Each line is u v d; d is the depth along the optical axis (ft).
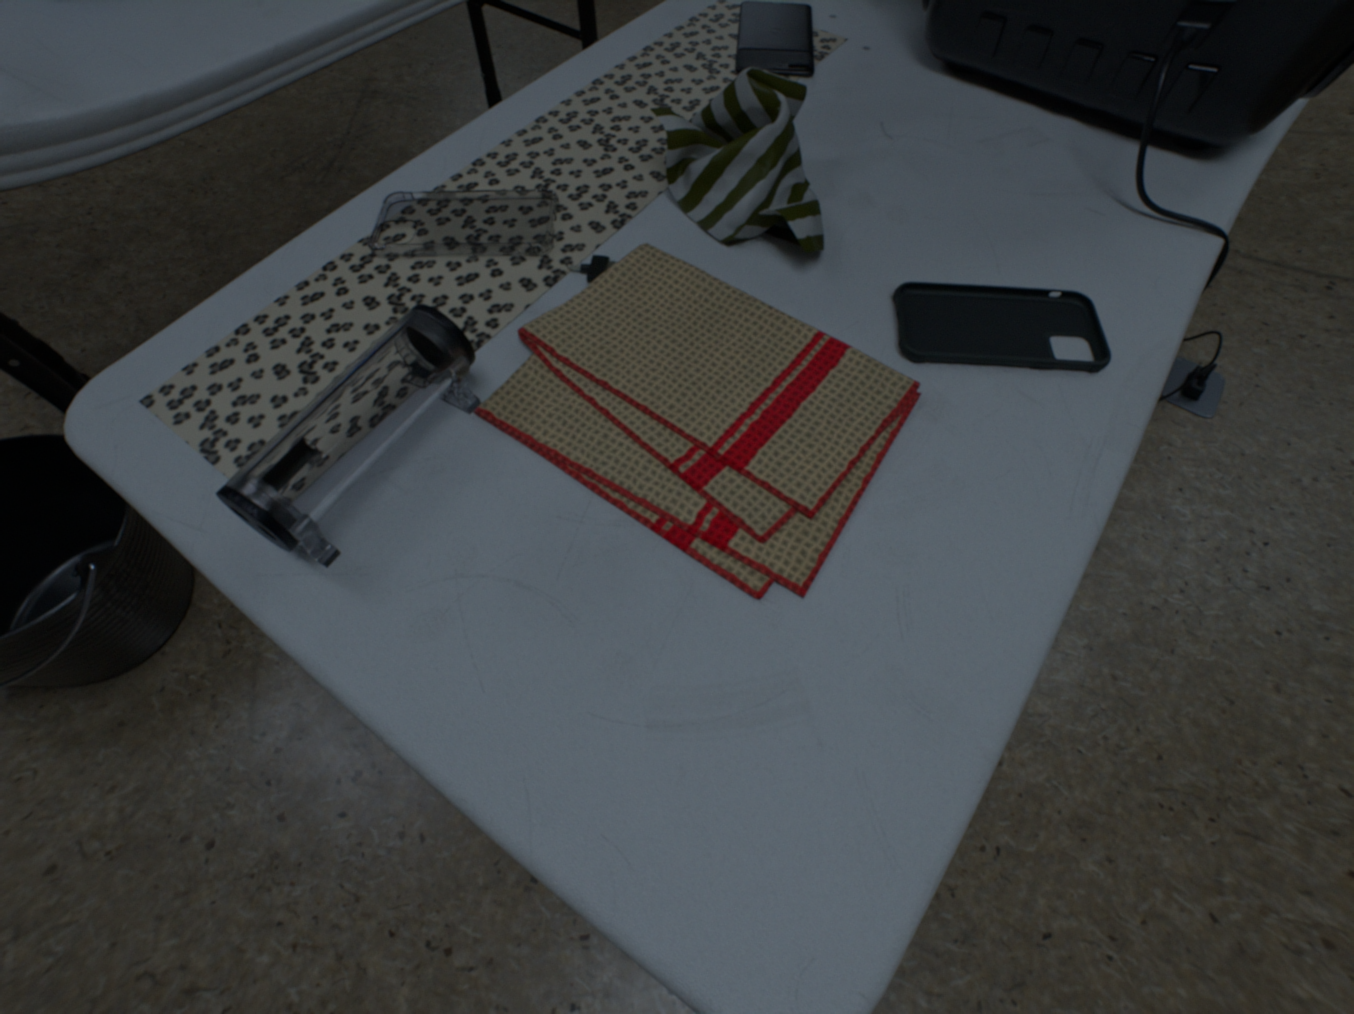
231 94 2.501
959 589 1.328
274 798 3.020
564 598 1.326
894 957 1.016
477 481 1.470
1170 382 4.228
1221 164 2.053
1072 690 3.243
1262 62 1.829
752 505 1.401
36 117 2.219
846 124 2.165
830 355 1.601
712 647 1.271
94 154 2.323
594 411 1.545
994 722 1.195
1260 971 2.692
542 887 2.839
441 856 2.901
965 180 2.009
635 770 1.161
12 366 2.813
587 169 2.043
